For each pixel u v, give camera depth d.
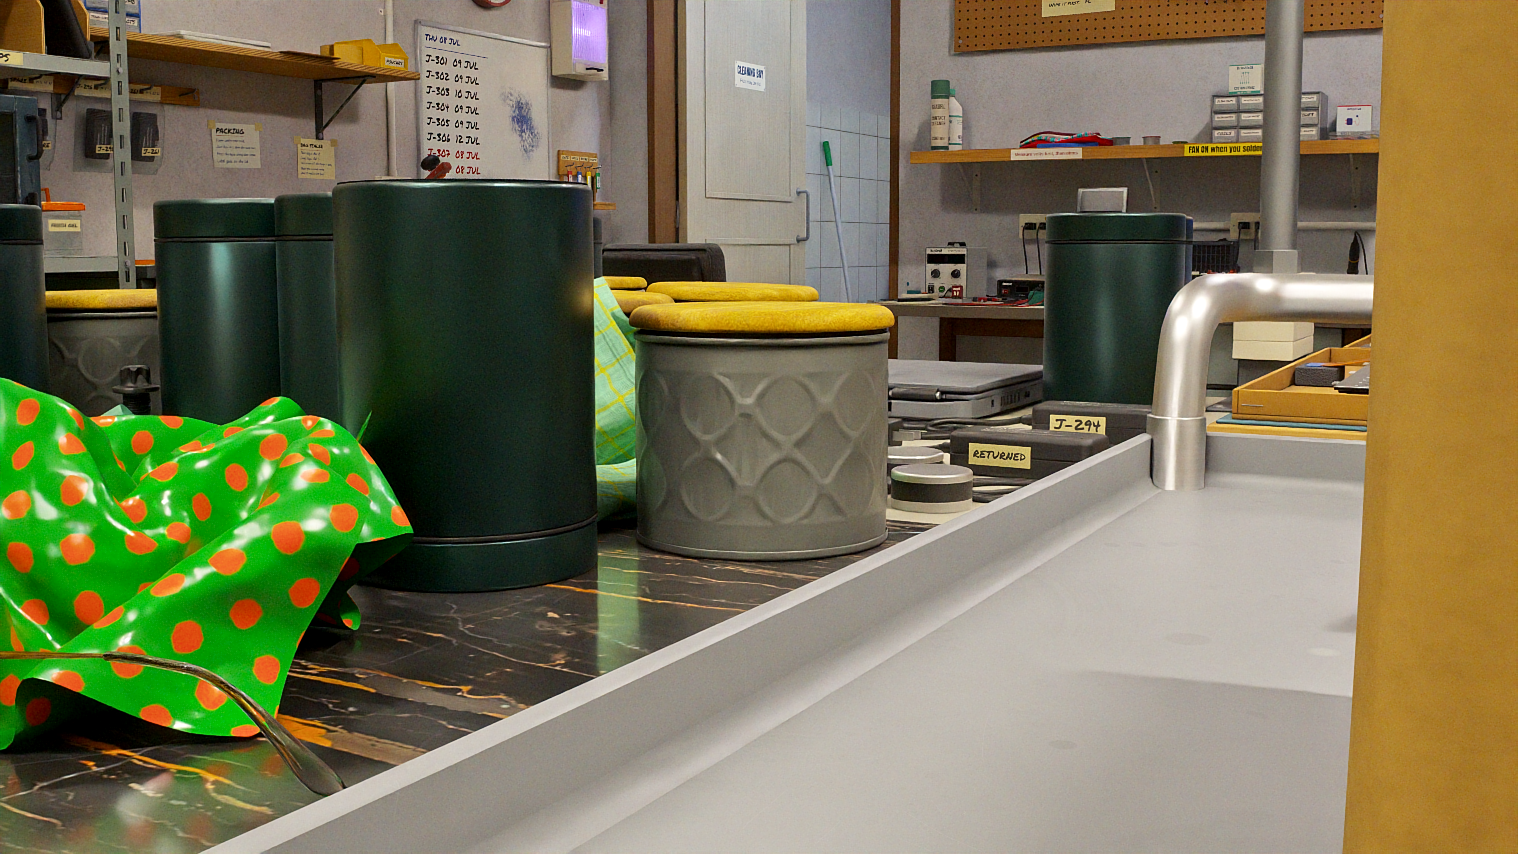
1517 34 0.074
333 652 0.506
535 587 0.605
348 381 0.603
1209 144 3.782
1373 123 3.794
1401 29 0.078
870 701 0.326
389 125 3.980
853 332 0.661
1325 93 3.843
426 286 0.578
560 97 4.673
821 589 0.340
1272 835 0.249
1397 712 0.080
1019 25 4.201
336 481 0.452
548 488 0.605
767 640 0.316
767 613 0.317
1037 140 4.075
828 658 0.343
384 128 3.983
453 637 0.527
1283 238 1.257
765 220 5.418
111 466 0.488
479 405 0.586
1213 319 0.618
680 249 2.495
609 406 0.826
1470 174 0.075
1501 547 0.077
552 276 0.597
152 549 0.451
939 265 4.157
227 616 0.426
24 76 2.984
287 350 0.756
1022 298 4.047
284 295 0.753
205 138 3.452
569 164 4.714
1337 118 3.765
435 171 3.711
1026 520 0.470
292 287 0.746
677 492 0.664
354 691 0.462
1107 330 1.131
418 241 0.576
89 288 2.866
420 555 0.592
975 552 0.429
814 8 6.198
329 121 3.742
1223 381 3.471
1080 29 4.118
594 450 0.638
